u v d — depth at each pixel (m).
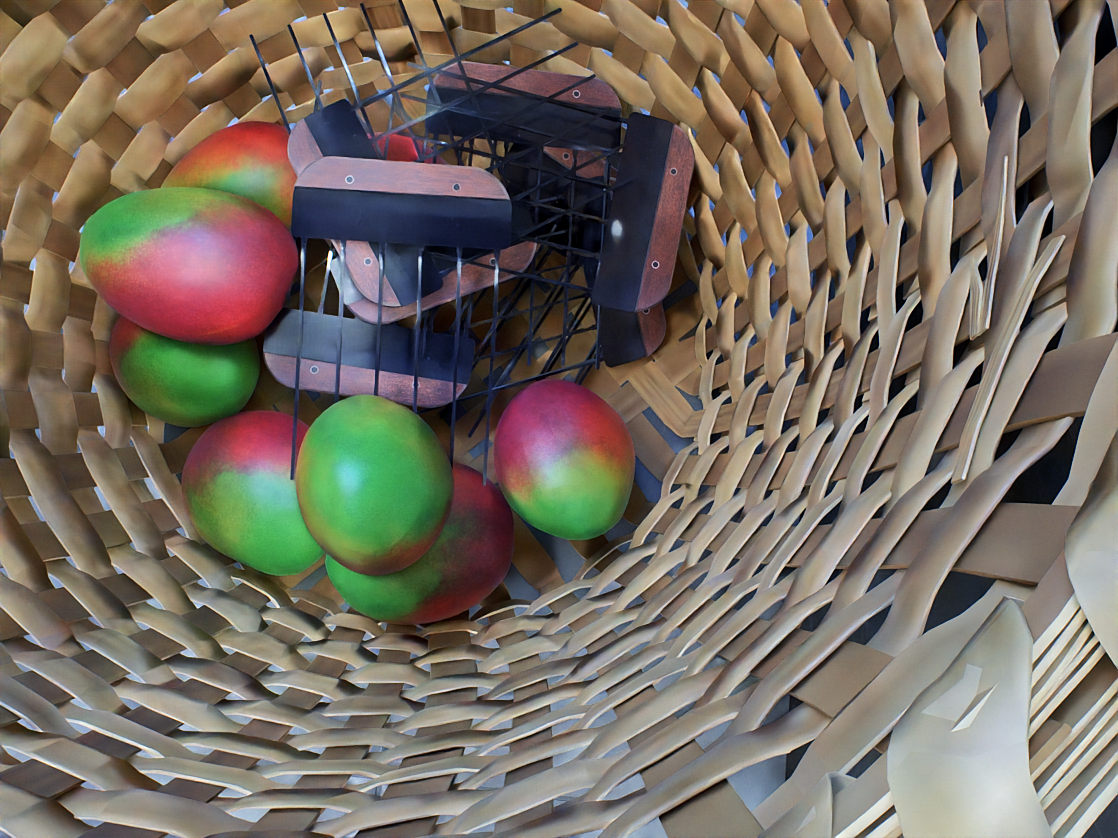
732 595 0.297
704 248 0.508
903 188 0.311
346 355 0.464
